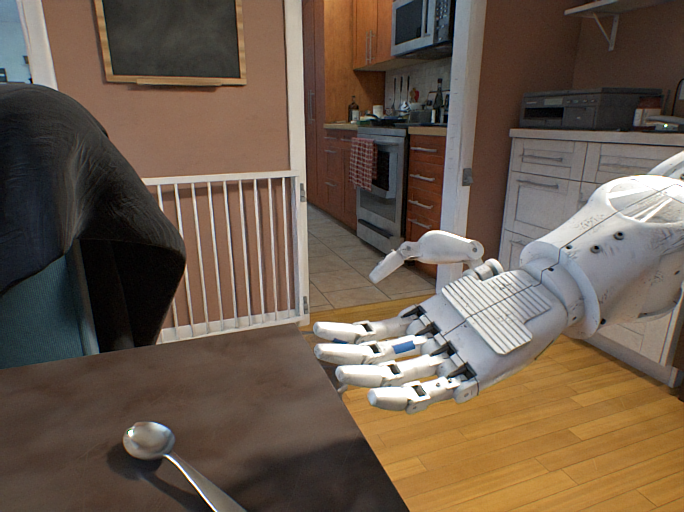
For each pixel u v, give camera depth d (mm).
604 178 1724
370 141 2998
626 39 2009
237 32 1678
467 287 324
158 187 1659
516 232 2212
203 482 272
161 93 1661
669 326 1551
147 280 690
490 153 2252
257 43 1726
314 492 275
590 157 1771
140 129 1672
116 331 681
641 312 336
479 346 290
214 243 1809
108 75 1571
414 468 1274
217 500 262
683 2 1775
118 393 374
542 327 292
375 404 252
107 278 662
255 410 352
